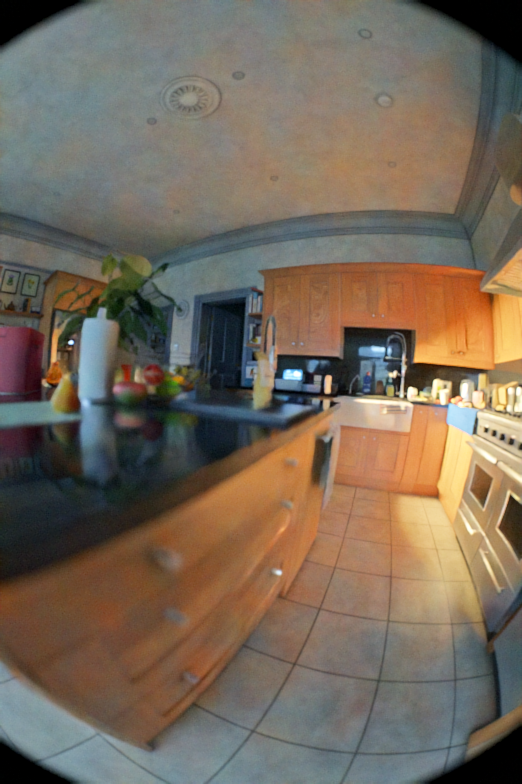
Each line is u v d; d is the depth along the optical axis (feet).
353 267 7.724
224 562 1.315
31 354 2.636
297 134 4.340
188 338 12.767
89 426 1.349
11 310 7.292
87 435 1.156
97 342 2.369
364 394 8.357
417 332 6.906
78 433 1.165
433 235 6.957
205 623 1.144
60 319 8.376
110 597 0.597
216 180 6.735
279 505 2.131
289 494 2.380
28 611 0.316
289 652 1.931
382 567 3.472
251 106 3.392
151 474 0.801
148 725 0.474
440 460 5.859
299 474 2.635
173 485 0.753
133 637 0.645
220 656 1.401
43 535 0.360
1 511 0.362
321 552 4.157
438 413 5.910
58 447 0.898
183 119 3.745
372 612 2.449
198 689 1.040
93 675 0.399
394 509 5.646
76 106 2.134
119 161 5.024
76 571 0.505
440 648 1.355
